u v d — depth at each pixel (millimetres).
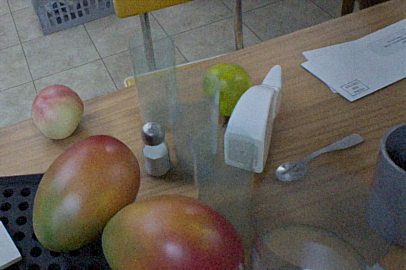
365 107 725
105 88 2022
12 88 2151
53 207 538
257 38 2049
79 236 538
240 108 629
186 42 2129
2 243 600
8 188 674
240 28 1286
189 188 687
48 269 579
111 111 831
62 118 764
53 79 2136
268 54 852
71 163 552
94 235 546
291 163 675
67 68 2172
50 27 2380
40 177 671
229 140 640
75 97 784
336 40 841
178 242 438
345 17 880
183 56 2065
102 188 533
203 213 454
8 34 2473
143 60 2101
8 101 2092
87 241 550
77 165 547
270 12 2158
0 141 834
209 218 451
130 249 468
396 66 767
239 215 640
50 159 781
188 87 834
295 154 691
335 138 696
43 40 2369
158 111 808
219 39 2097
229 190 671
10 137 836
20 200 656
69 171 547
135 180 558
